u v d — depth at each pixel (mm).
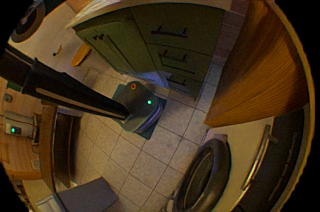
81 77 1437
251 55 257
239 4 273
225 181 204
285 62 78
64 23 768
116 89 1206
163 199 758
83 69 1407
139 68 770
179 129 884
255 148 168
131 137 998
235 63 463
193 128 851
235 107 300
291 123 75
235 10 333
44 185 936
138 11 261
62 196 436
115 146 1026
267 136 111
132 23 329
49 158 751
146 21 297
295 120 64
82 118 1284
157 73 694
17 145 732
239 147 241
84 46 981
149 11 249
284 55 78
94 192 716
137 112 769
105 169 995
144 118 742
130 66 790
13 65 85
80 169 1101
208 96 876
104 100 524
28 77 151
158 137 921
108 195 796
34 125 1164
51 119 864
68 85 310
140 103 780
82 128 1240
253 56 239
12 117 677
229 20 430
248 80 257
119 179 922
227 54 717
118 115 656
